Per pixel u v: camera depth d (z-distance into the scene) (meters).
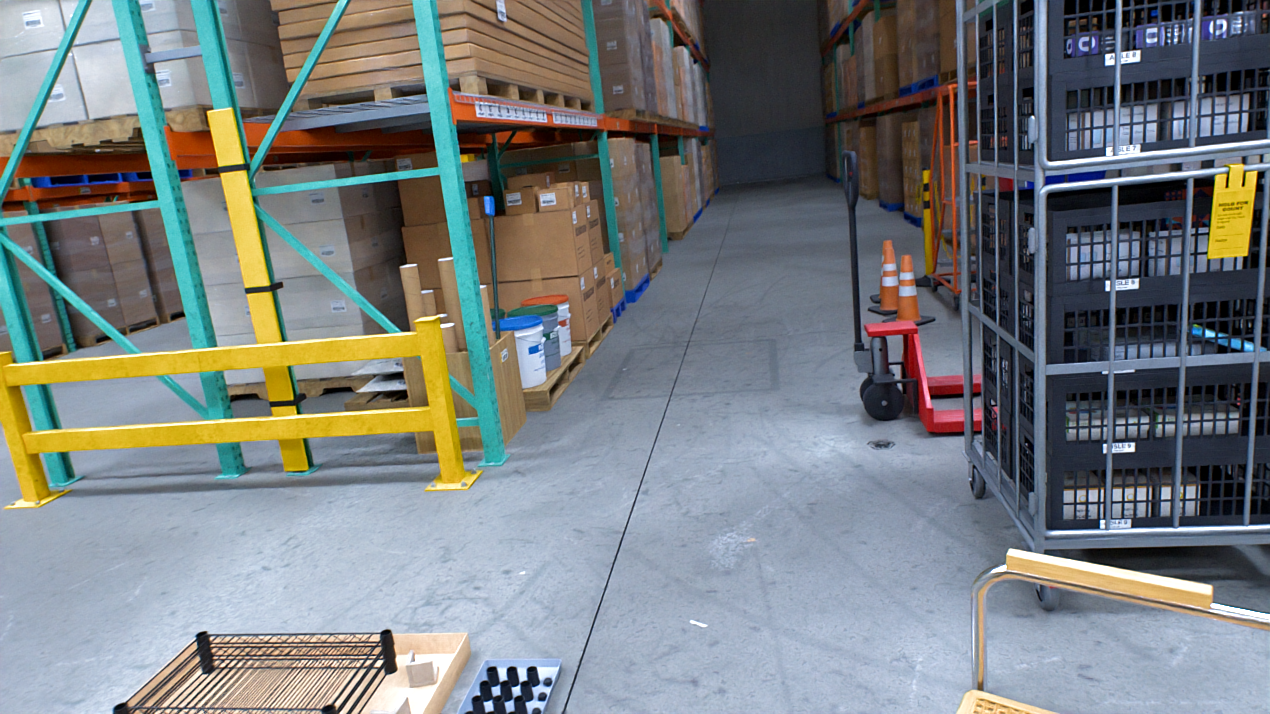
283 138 4.053
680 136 14.244
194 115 3.901
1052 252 2.056
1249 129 2.147
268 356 3.655
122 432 3.876
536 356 4.618
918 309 5.590
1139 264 2.340
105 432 3.891
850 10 16.743
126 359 3.777
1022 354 2.357
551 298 5.352
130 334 9.189
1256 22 1.879
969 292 2.788
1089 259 2.213
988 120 2.539
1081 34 1.943
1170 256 2.014
